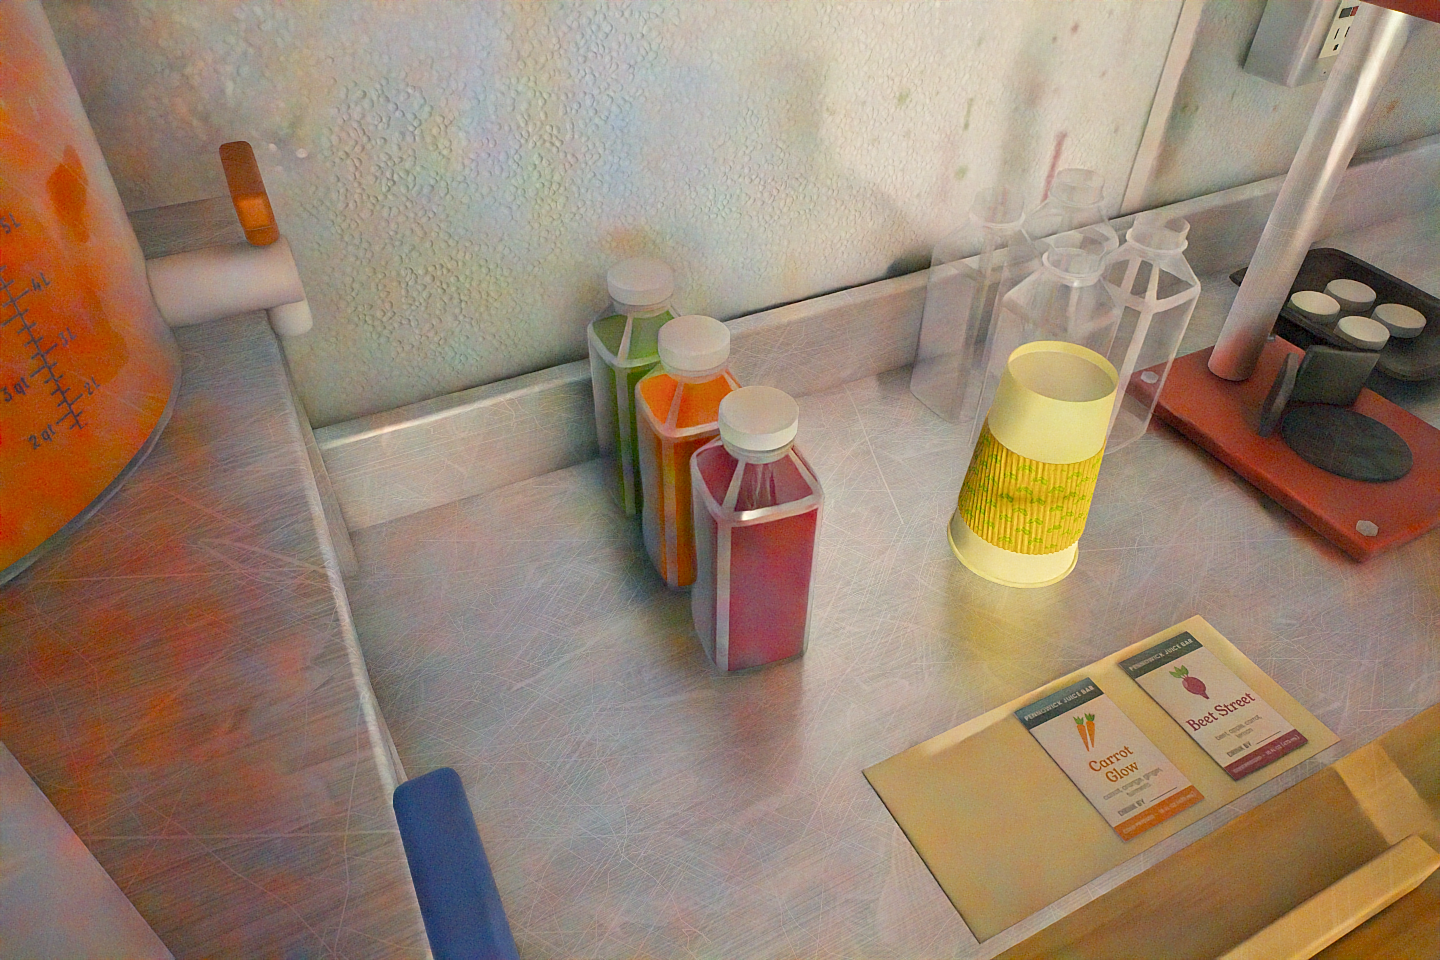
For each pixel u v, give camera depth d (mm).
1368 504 680
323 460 630
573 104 592
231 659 267
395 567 650
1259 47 817
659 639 605
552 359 700
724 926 471
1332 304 887
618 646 601
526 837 505
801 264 752
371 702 259
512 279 646
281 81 513
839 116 685
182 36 481
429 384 666
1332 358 742
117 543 301
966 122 740
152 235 454
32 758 243
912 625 615
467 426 665
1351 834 486
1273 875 469
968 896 481
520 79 568
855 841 504
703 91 626
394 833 229
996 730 555
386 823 230
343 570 636
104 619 277
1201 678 582
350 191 563
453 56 544
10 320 265
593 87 591
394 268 604
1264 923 452
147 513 311
